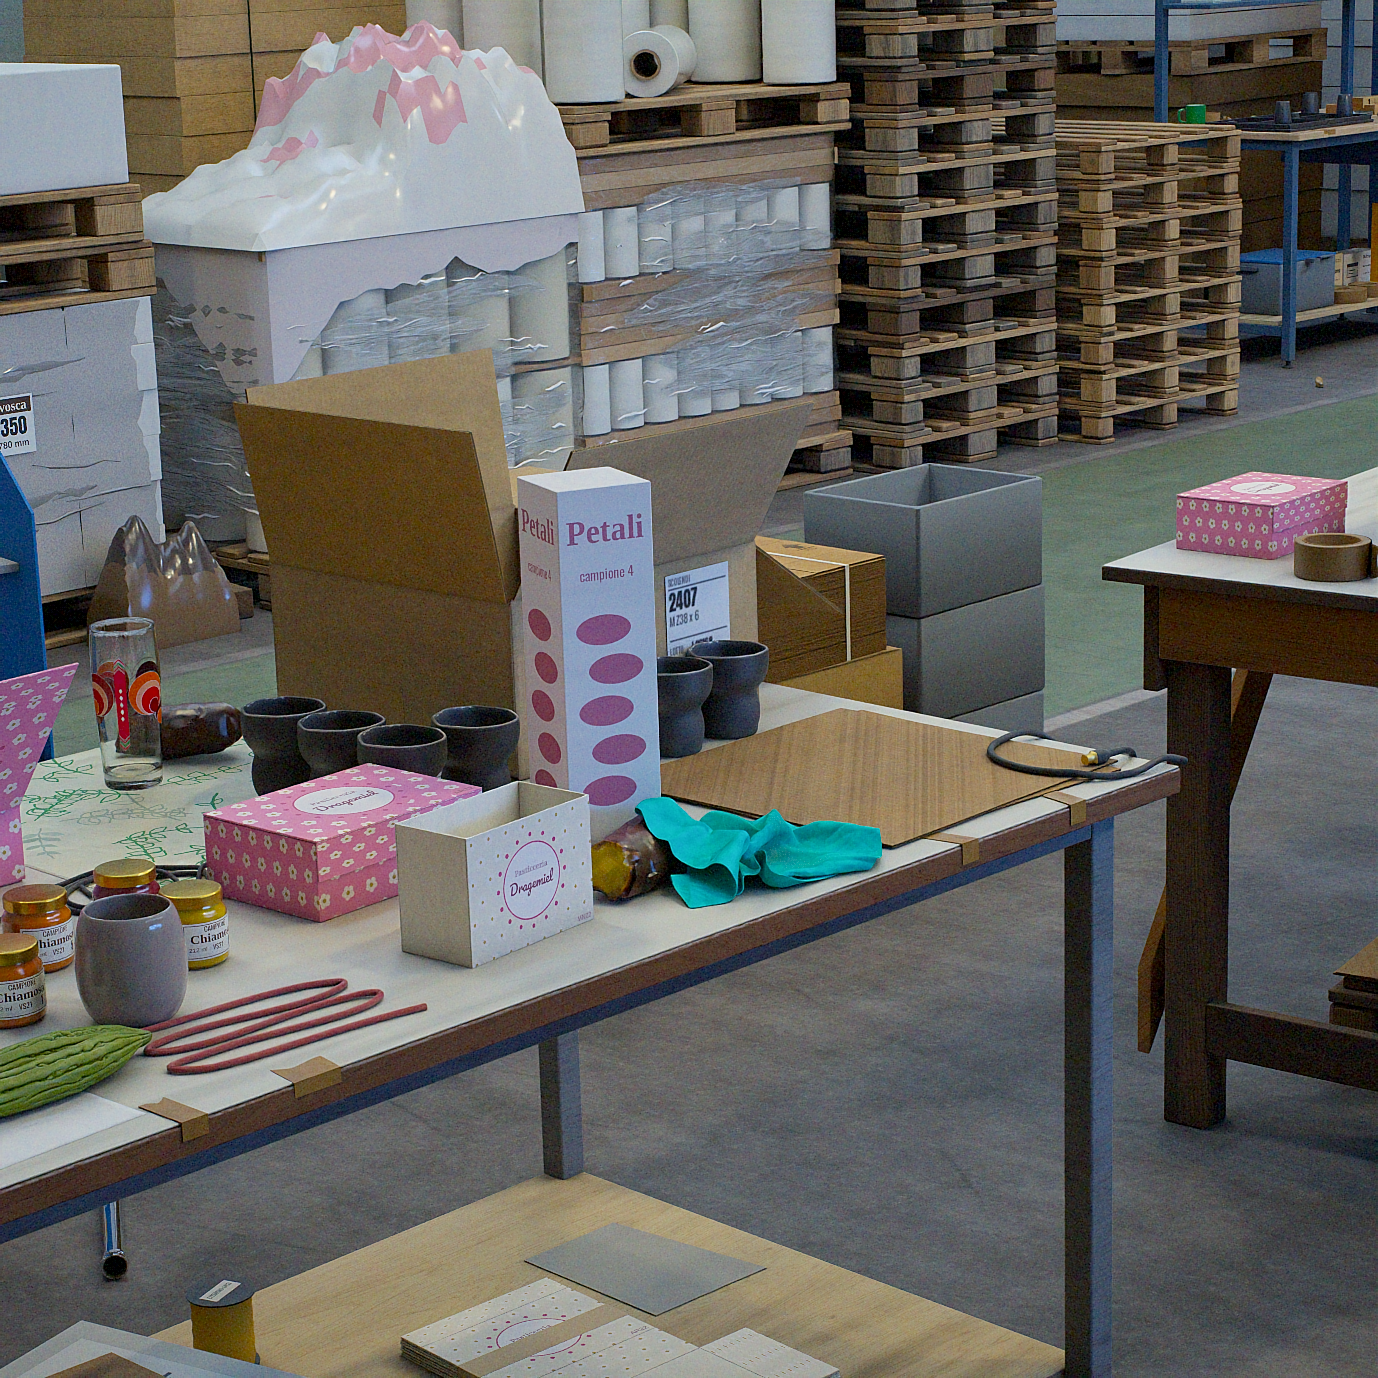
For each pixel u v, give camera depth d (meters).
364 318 8.344
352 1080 2.531
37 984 2.635
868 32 9.685
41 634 4.458
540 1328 3.571
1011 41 10.174
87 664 7.764
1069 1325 3.466
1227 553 4.464
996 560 6.151
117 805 3.289
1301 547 4.283
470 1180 4.512
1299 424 10.713
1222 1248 4.206
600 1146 4.622
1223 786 4.518
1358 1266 4.138
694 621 3.502
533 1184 4.037
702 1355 3.491
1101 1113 3.394
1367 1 14.802
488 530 3.256
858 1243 4.258
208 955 2.762
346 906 2.906
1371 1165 4.465
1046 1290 4.096
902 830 3.097
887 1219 4.333
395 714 3.444
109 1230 4.302
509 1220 3.928
